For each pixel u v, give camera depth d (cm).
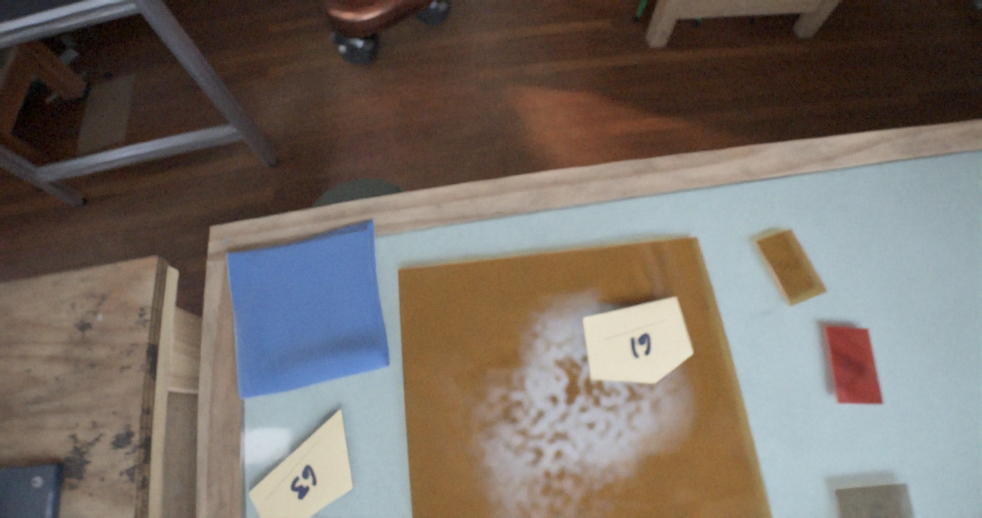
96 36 183.4
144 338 37.3
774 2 153.0
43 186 131.1
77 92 164.5
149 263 40.2
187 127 158.8
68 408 34.8
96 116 163.3
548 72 163.2
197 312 129.4
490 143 150.6
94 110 164.8
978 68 164.8
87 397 35.2
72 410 34.7
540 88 160.0
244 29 179.8
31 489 31.0
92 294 39.1
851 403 35.0
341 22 144.3
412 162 148.4
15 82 137.0
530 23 174.5
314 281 40.6
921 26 175.3
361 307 39.3
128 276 39.7
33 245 140.6
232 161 151.4
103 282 39.6
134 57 176.8
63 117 164.7
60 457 33.1
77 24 84.9
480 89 160.4
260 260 41.3
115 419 34.4
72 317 38.2
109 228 142.3
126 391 35.4
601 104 156.6
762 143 149.1
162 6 88.9
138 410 34.7
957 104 156.4
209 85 111.0
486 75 163.2
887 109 155.3
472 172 146.1
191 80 168.9
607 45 168.8
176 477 39.0
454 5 180.2
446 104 158.0
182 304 130.5
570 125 153.0
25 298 39.1
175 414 40.9
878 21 176.1
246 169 149.7
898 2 181.9
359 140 152.8
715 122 152.9
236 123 125.9
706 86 159.8
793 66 164.3
